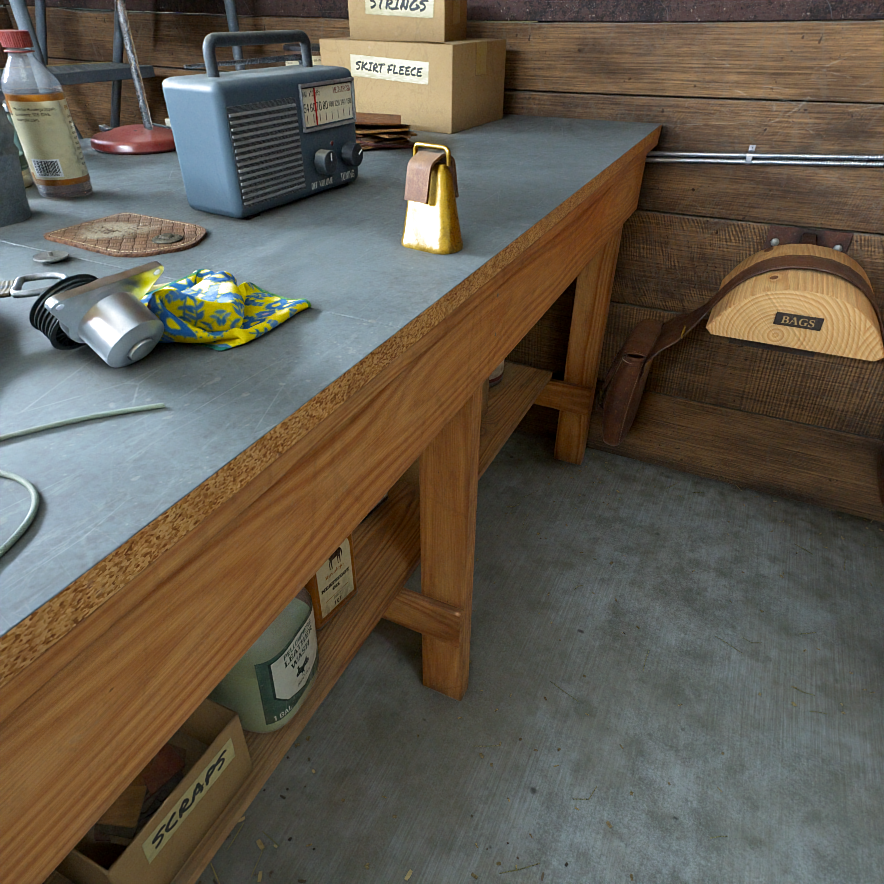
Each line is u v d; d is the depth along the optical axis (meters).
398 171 1.080
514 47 1.576
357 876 1.060
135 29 2.020
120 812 0.780
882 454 1.437
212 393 0.464
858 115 1.363
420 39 1.378
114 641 0.374
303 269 0.682
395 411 0.636
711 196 1.552
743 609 1.524
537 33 1.541
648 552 1.679
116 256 0.708
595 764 1.213
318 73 0.868
